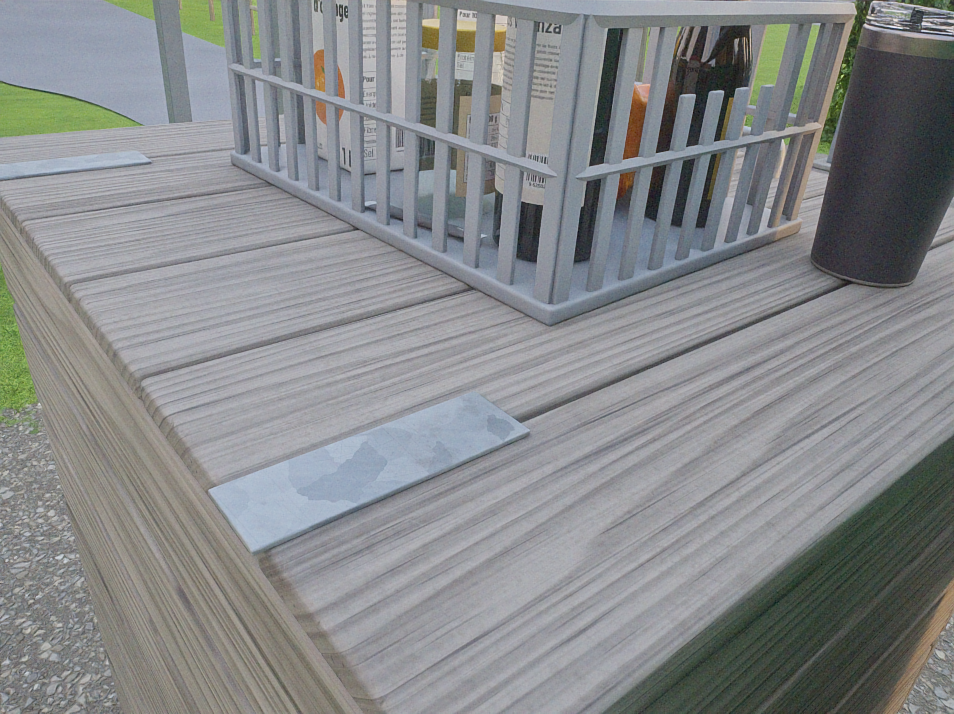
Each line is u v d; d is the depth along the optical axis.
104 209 0.555
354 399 0.345
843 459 0.327
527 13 0.370
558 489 0.297
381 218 0.522
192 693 0.505
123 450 0.463
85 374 0.501
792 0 0.547
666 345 0.413
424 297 0.451
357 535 0.267
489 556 0.262
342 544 0.262
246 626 0.331
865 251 0.499
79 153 0.674
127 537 0.551
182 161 0.672
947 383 0.395
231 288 0.442
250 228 0.533
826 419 0.355
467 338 0.405
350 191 0.585
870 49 0.460
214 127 0.793
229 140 0.748
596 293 0.442
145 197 0.578
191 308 0.416
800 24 0.483
